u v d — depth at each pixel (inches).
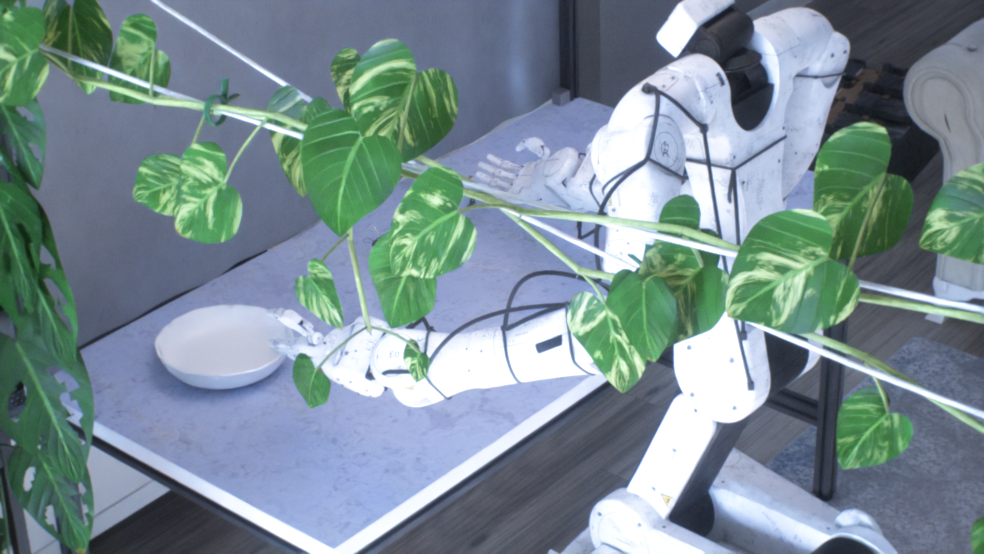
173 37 129.42
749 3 247.21
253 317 131.32
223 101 63.09
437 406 123.71
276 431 121.72
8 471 98.60
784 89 116.65
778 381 120.12
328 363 113.36
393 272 55.50
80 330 130.96
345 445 120.18
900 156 206.20
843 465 57.14
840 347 53.70
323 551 111.79
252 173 139.08
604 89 212.06
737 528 132.84
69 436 96.78
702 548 126.66
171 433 121.81
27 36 66.02
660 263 55.46
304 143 57.28
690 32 112.70
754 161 115.65
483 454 119.66
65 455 96.98
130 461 123.09
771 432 170.51
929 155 215.24
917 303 48.42
